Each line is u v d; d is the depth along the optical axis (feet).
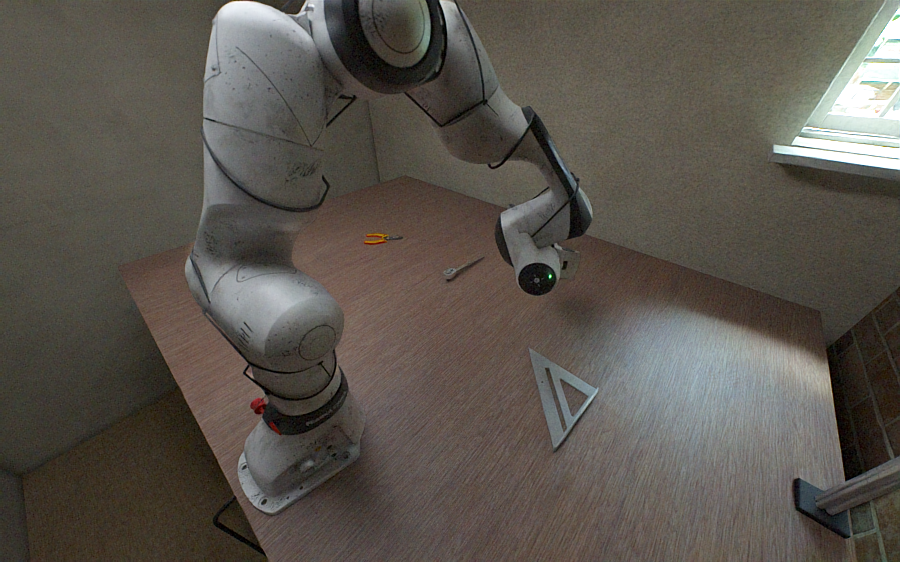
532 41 3.845
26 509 4.080
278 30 0.873
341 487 1.690
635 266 3.480
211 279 1.132
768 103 2.870
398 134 6.087
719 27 2.836
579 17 3.441
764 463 1.818
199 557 3.720
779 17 2.603
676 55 3.101
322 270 3.337
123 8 3.466
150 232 4.404
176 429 4.957
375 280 3.205
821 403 2.137
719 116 3.116
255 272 1.111
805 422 2.025
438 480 1.723
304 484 1.671
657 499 1.664
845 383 2.923
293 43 0.902
